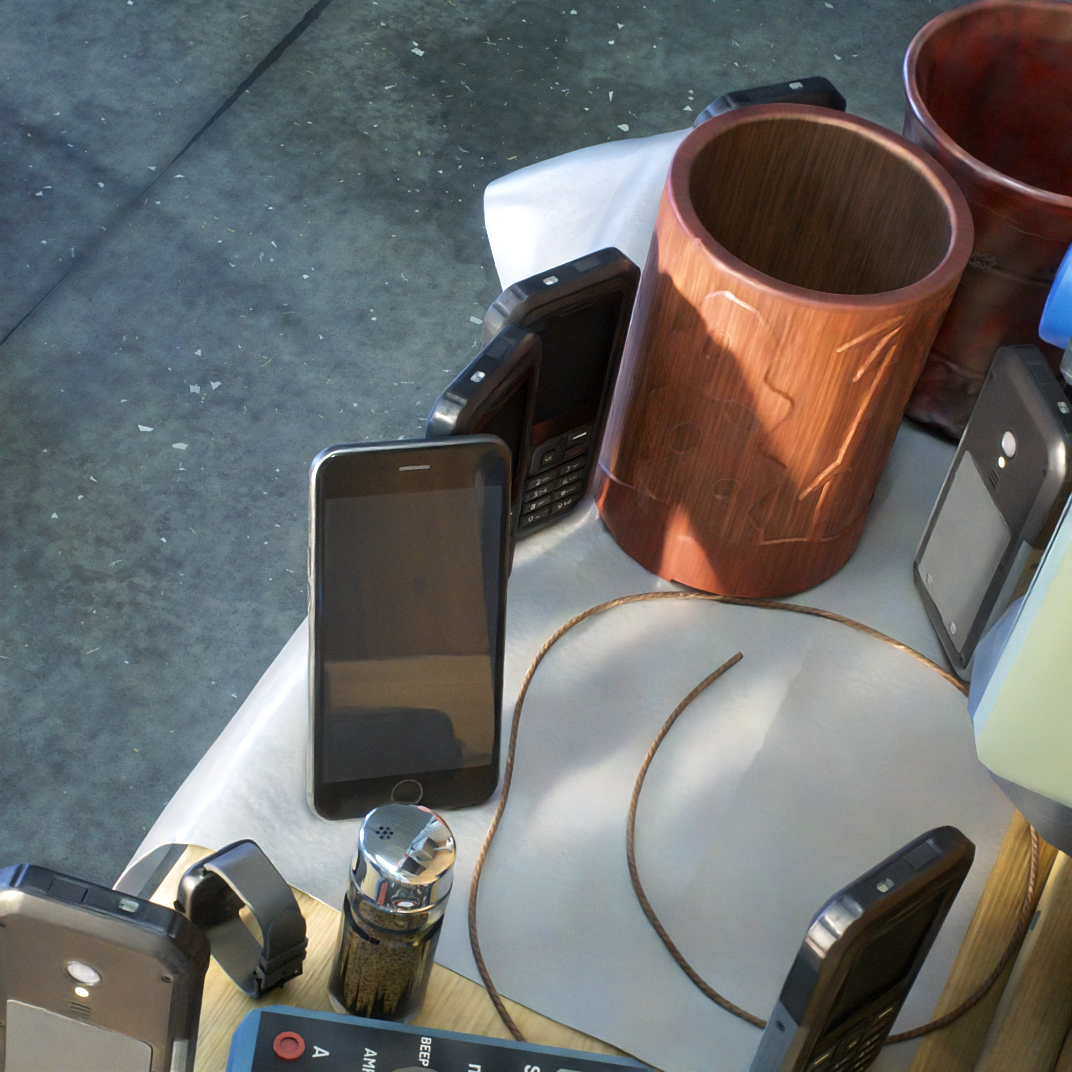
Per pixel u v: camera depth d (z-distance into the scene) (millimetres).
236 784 891
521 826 900
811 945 741
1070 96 1041
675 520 968
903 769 944
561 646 958
